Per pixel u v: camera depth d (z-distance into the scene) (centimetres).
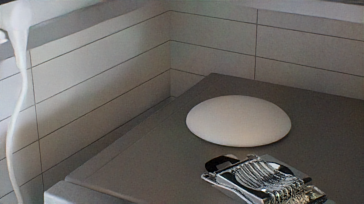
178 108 77.1
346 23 81.0
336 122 72.1
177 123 73.1
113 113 90.4
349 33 81.2
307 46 85.3
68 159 84.1
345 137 68.6
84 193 59.6
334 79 84.5
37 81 76.1
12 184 71.5
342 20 80.8
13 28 63.5
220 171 61.0
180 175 62.0
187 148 67.3
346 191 58.4
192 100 79.3
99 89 86.5
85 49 82.3
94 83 85.3
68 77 80.6
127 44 89.7
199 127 69.2
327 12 81.6
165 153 66.3
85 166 64.2
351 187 59.0
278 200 55.5
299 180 57.4
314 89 86.7
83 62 82.5
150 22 93.4
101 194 59.3
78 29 79.7
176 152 66.5
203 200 57.7
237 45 91.8
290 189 56.3
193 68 97.9
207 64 96.1
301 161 63.9
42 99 77.5
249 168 60.3
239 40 91.3
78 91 82.9
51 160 81.2
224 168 61.4
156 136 70.1
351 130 70.1
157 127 72.3
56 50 77.7
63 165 83.5
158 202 57.6
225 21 91.7
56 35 76.6
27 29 65.0
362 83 82.3
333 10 81.0
